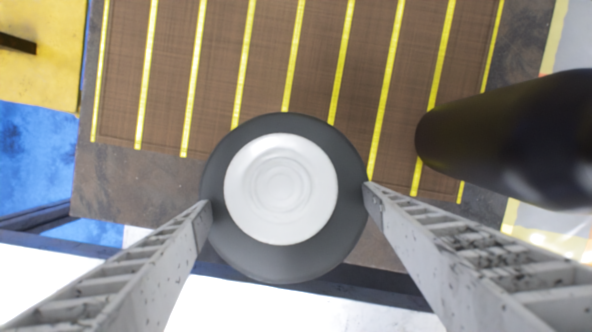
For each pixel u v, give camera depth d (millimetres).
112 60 325
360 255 339
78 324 70
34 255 496
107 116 330
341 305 491
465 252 84
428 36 316
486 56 316
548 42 315
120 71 326
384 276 906
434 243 91
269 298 493
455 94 320
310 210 146
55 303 80
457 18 313
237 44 321
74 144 1149
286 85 323
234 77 324
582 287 65
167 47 323
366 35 317
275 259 164
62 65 608
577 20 312
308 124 178
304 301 492
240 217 145
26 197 1170
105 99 329
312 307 492
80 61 607
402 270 339
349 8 315
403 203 132
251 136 176
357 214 169
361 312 491
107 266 99
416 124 323
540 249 82
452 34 315
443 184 328
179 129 329
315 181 148
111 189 339
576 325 64
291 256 164
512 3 313
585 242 331
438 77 319
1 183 1168
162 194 338
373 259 339
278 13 317
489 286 68
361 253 339
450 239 93
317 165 149
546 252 80
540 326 55
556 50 315
